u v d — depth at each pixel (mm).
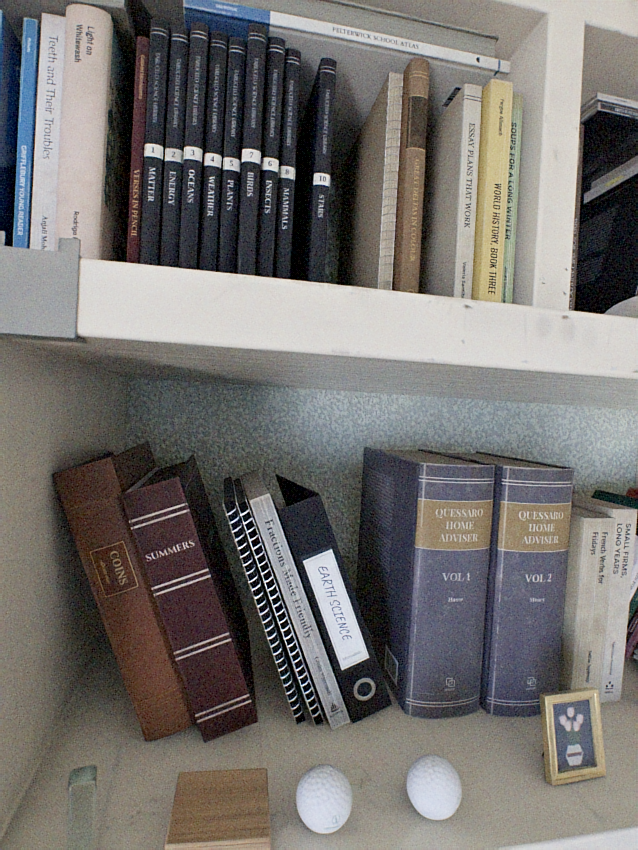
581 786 403
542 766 425
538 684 497
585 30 511
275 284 289
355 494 784
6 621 329
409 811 370
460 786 362
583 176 715
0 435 309
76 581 490
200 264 450
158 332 277
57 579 432
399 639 515
